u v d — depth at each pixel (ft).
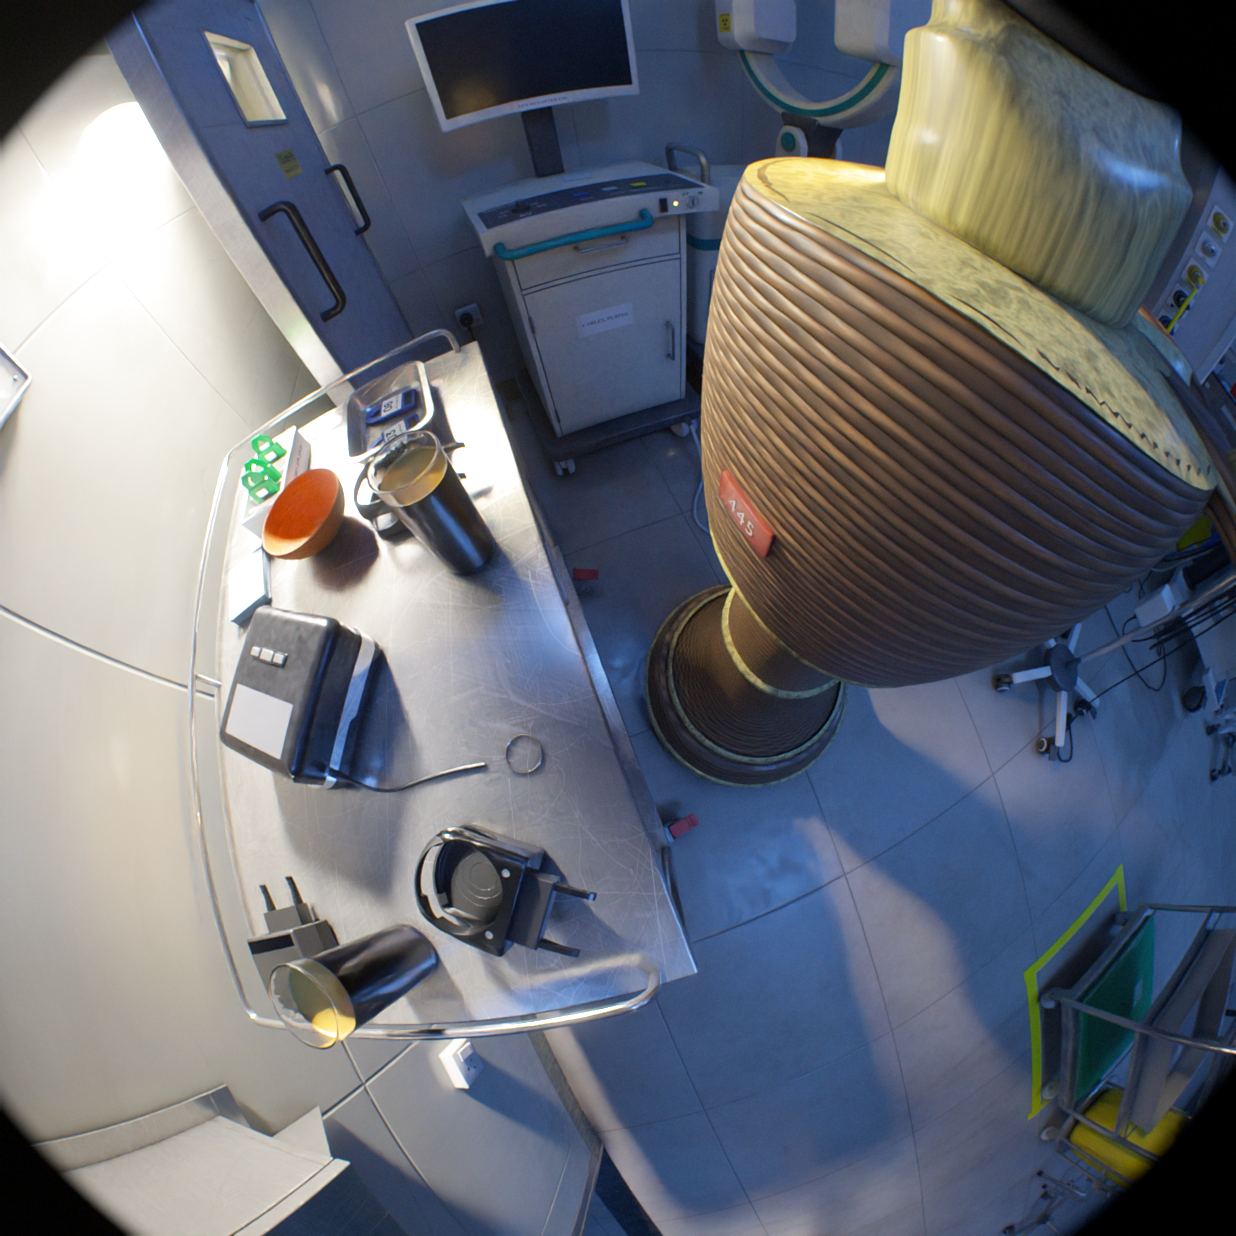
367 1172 0.644
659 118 2.438
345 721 1.097
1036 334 0.256
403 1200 0.614
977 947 2.486
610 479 4.813
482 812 1.059
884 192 0.389
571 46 1.286
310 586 1.401
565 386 3.800
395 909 0.978
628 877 0.962
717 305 0.678
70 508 0.787
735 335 0.634
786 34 1.061
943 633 0.633
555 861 0.996
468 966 0.906
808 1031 2.555
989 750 3.199
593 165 2.627
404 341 3.502
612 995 0.848
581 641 3.260
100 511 0.957
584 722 1.115
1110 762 2.721
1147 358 0.221
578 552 4.519
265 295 1.237
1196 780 1.994
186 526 1.521
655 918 0.916
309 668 0.993
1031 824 2.807
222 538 1.801
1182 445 0.184
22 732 0.470
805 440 0.594
